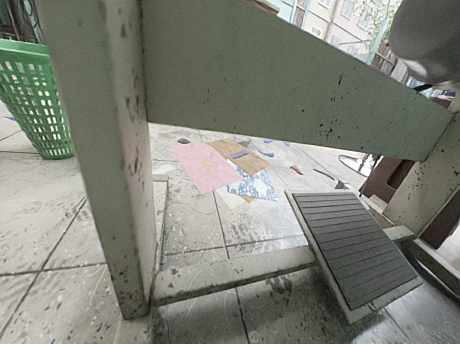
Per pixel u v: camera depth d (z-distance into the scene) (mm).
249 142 1111
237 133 258
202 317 287
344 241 369
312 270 421
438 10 310
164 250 368
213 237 429
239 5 186
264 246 446
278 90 248
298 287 375
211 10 180
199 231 433
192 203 510
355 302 281
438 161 493
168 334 258
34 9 1542
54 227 344
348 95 296
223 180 649
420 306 407
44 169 467
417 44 344
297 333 302
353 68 274
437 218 631
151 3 161
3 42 428
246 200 585
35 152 515
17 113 408
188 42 186
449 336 359
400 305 397
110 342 234
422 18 333
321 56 246
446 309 417
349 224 413
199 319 284
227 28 192
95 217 140
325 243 348
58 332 227
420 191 533
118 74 111
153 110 205
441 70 372
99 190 131
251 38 205
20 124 429
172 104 209
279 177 801
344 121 322
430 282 482
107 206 139
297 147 1301
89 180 125
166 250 369
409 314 383
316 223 379
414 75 450
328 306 356
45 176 448
